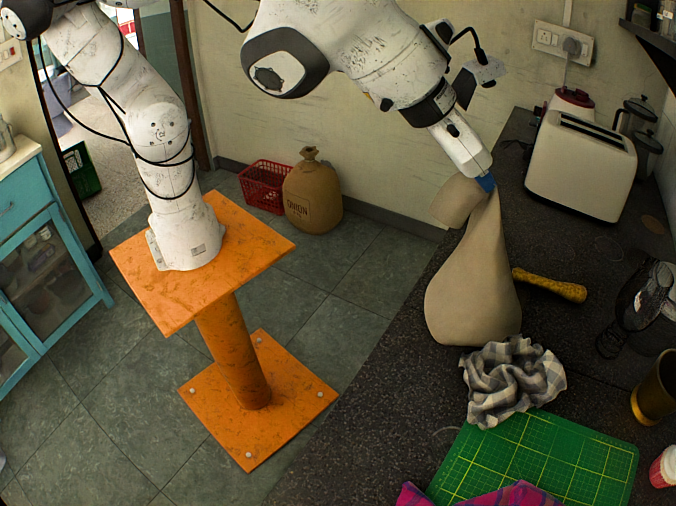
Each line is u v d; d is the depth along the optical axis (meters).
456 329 0.514
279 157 2.189
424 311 0.557
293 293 1.703
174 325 0.660
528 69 1.190
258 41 0.318
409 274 1.779
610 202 0.705
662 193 0.863
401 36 0.291
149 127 0.504
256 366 1.136
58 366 1.326
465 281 0.496
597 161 0.675
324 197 1.837
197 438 1.169
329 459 0.418
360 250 1.907
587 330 0.542
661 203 0.832
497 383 0.462
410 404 0.475
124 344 1.460
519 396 0.444
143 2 0.316
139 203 2.273
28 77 1.126
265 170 2.311
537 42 1.082
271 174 2.252
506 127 1.132
